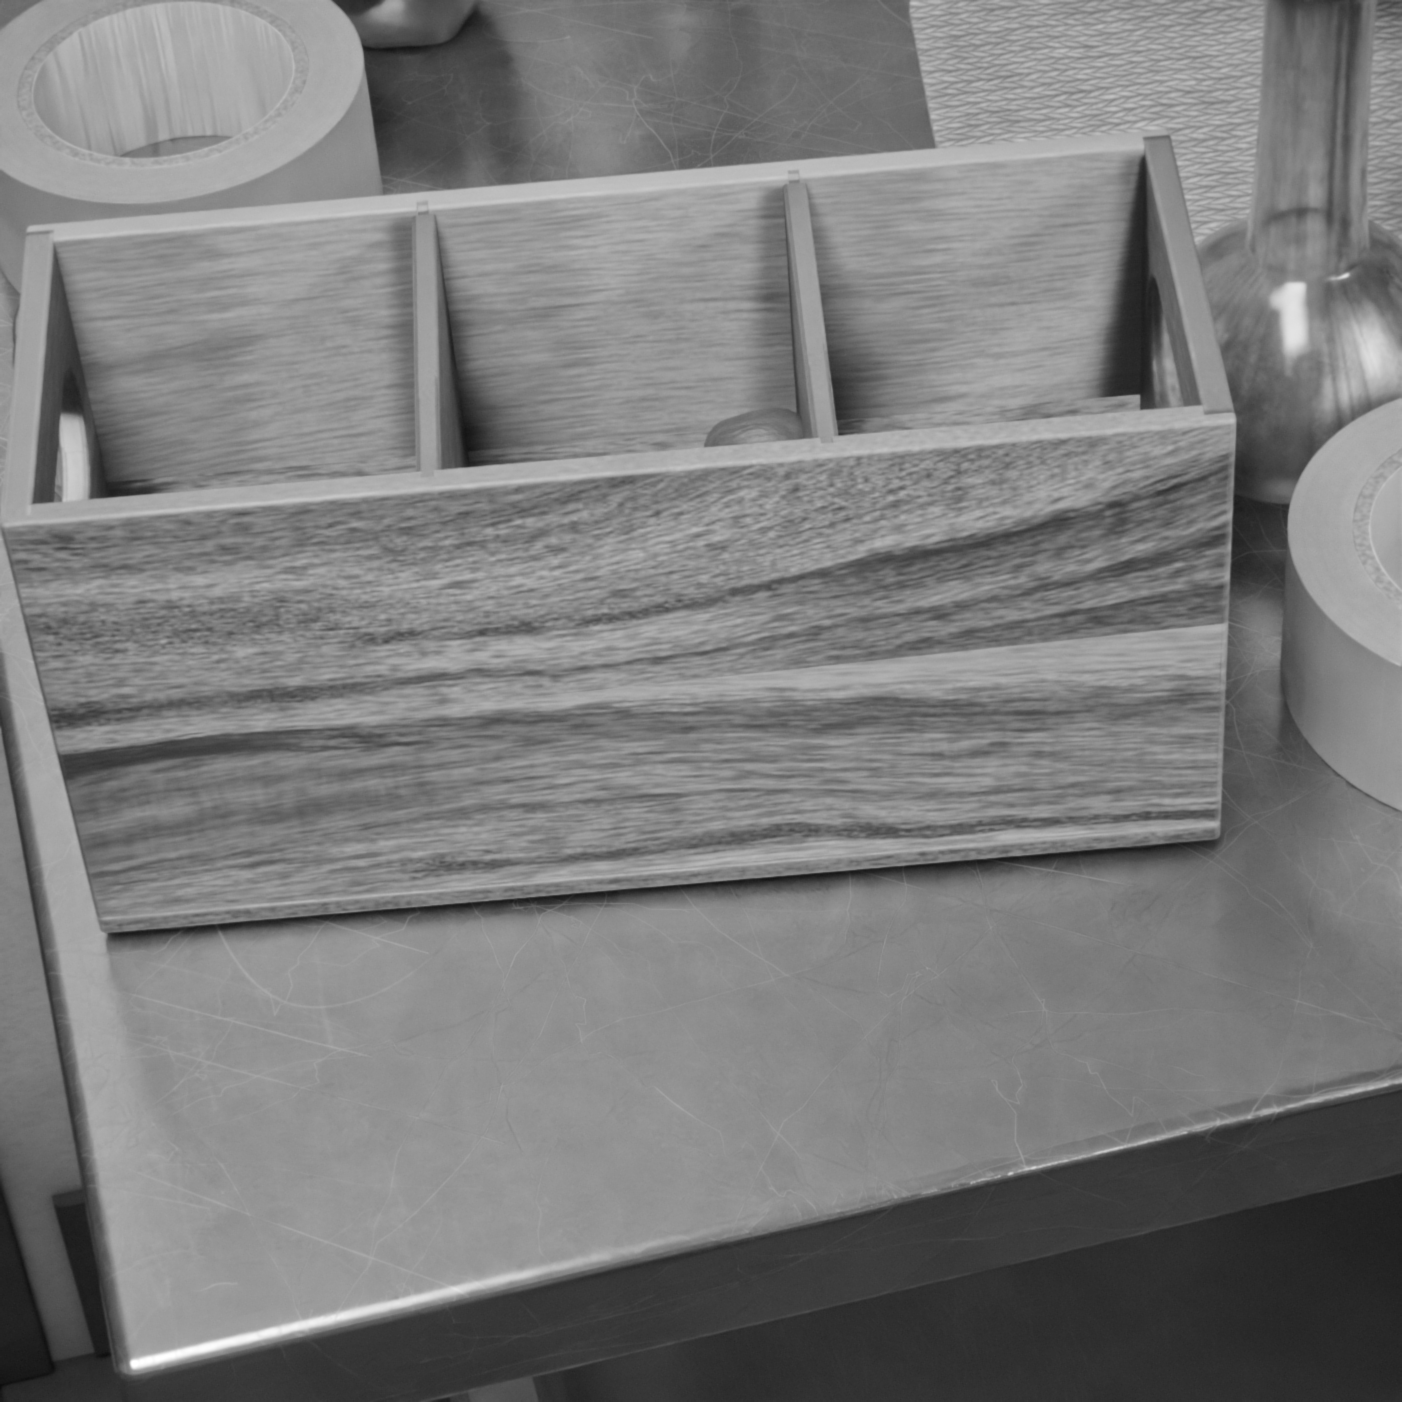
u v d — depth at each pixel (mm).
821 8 1299
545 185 1011
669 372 1050
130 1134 992
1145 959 1011
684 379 1051
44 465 964
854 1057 994
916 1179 967
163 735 985
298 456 1062
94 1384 2059
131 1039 1013
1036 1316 1739
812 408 949
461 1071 999
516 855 1022
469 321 1034
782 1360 1732
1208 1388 1708
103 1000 1023
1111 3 1284
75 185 1176
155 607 956
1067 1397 1709
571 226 1015
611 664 977
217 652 967
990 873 1034
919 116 1257
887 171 1008
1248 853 1033
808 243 992
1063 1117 977
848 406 1061
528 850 1021
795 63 1280
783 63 1280
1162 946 1013
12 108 1204
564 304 1032
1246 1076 983
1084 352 1053
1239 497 1127
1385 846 1032
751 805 1014
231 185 1172
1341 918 1016
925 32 1280
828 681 985
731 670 981
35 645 962
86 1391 2057
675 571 957
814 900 1031
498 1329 963
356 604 959
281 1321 949
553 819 1014
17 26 1233
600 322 1037
